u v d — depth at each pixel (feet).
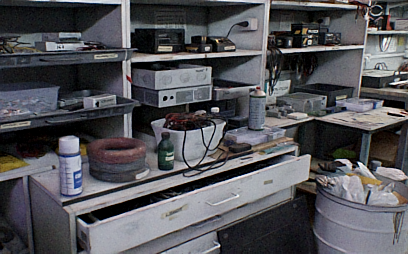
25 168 4.541
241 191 4.767
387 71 10.197
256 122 5.849
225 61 7.172
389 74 9.565
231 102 6.463
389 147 9.247
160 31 5.555
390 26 11.773
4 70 5.375
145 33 5.670
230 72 7.115
